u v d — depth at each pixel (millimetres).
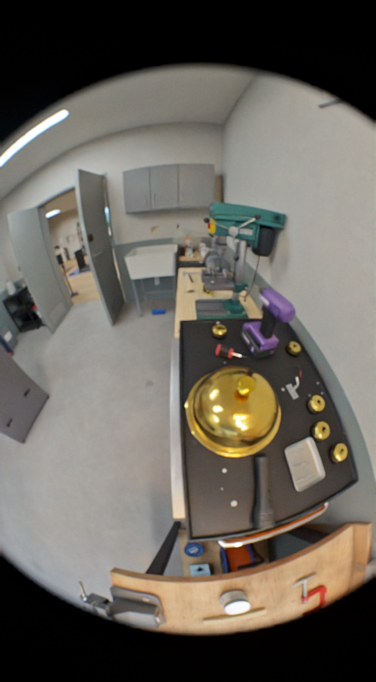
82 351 1770
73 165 719
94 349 1799
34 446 867
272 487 253
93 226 1252
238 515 215
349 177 139
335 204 249
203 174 1076
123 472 932
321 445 306
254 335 490
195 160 1084
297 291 579
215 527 197
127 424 1218
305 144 176
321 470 252
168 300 2566
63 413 1191
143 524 656
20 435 813
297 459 290
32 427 994
